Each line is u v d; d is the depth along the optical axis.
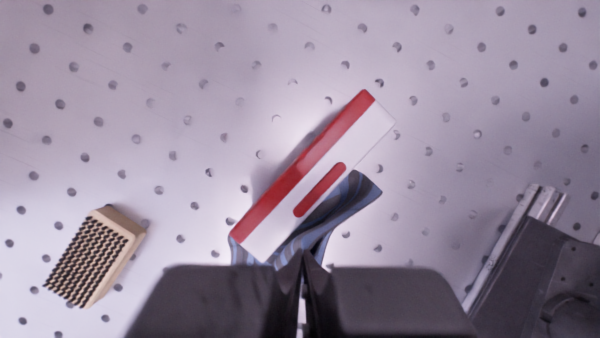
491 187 0.290
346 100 0.272
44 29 0.252
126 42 0.257
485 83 0.276
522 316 0.271
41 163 0.267
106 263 0.259
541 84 0.287
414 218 0.291
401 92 0.274
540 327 0.259
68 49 0.255
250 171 0.277
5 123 0.263
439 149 0.283
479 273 0.301
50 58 0.255
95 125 0.265
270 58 0.264
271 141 0.274
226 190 0.278
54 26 0.252
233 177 0.277
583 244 0.253
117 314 0.290
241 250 0.281
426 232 0.299
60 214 0.274
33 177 0.272
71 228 0.276
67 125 0.264
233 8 0.262
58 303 0.285
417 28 0.267
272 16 0.260
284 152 0.276
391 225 0.291
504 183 0.290
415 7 0.268
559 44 0.275
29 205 0.271
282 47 0.264
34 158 0.266
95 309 0.288
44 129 0.263
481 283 0.292
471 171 0.287
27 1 0.249
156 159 0.271
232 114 0.269
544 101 0.281
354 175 0.272
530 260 0.263
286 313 0.059
